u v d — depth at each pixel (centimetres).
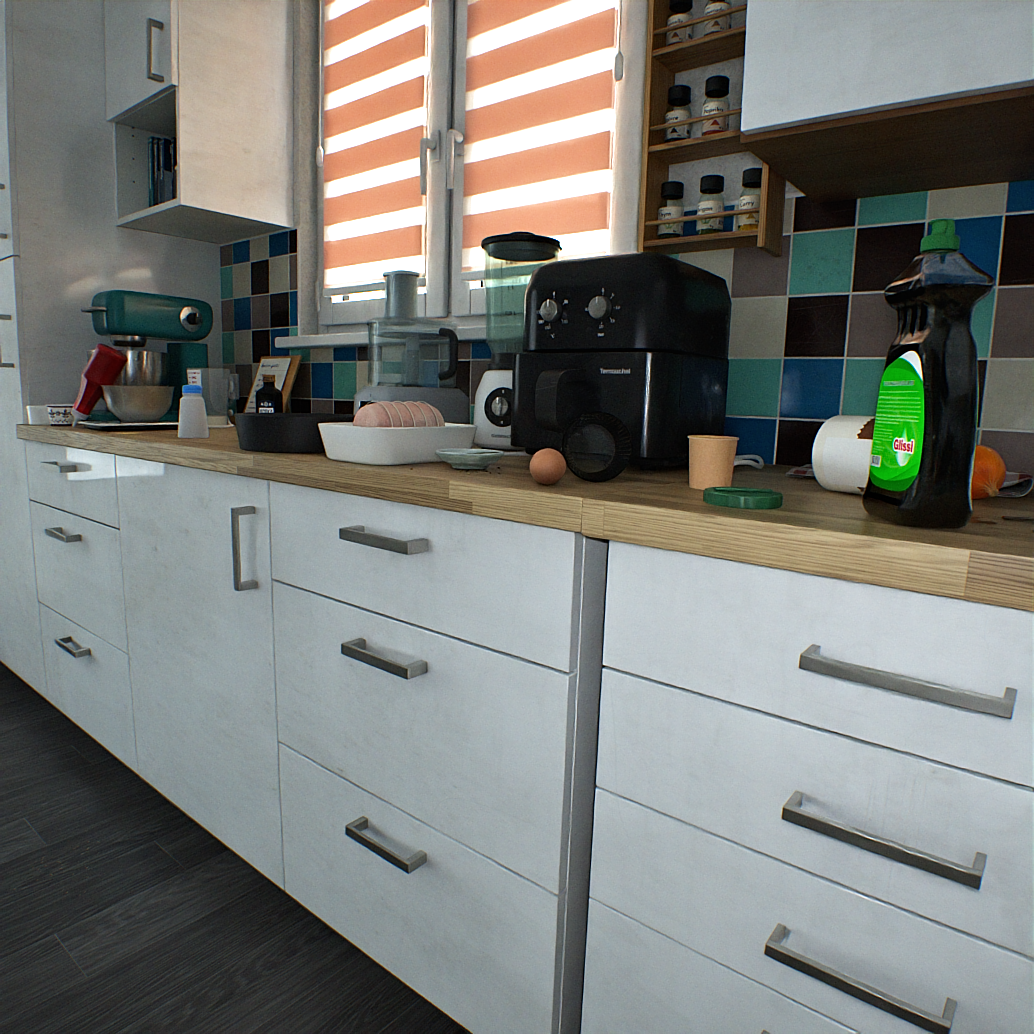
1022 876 55.0
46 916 131.5
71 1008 111.4
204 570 132.5
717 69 121.6
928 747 58.6
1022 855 54.8
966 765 56.9
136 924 131.2
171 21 166.9
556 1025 90.7
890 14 74.8
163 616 145.9
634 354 97.9
